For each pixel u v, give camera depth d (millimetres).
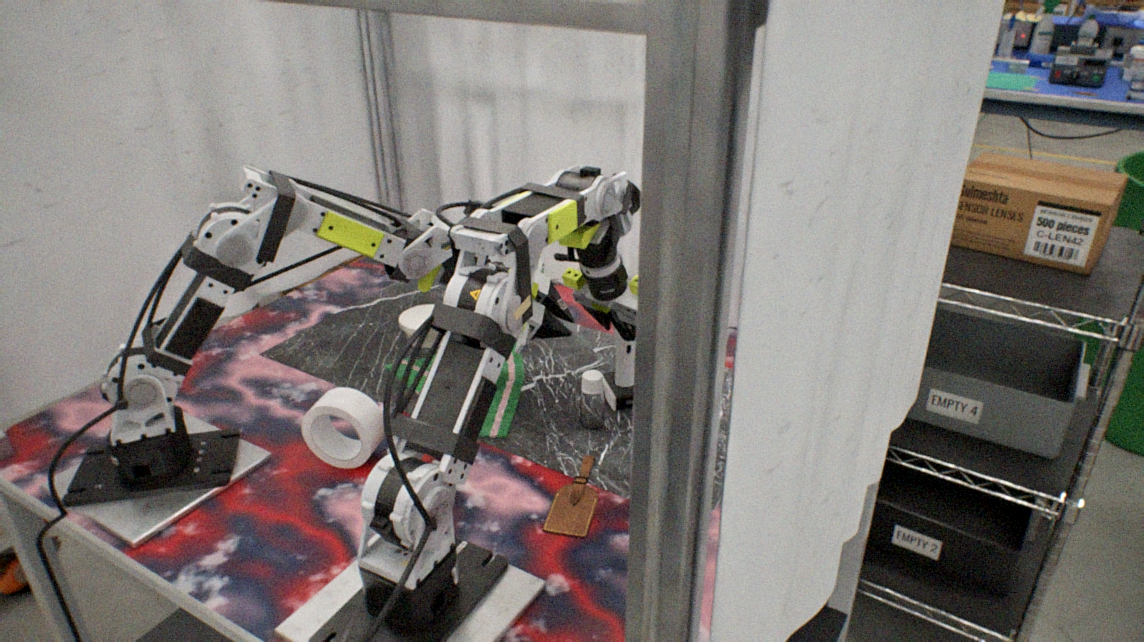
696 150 391
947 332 1811
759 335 491
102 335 1381
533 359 1449
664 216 416
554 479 1157
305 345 1496
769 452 562
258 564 1014
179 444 1137
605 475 1163
